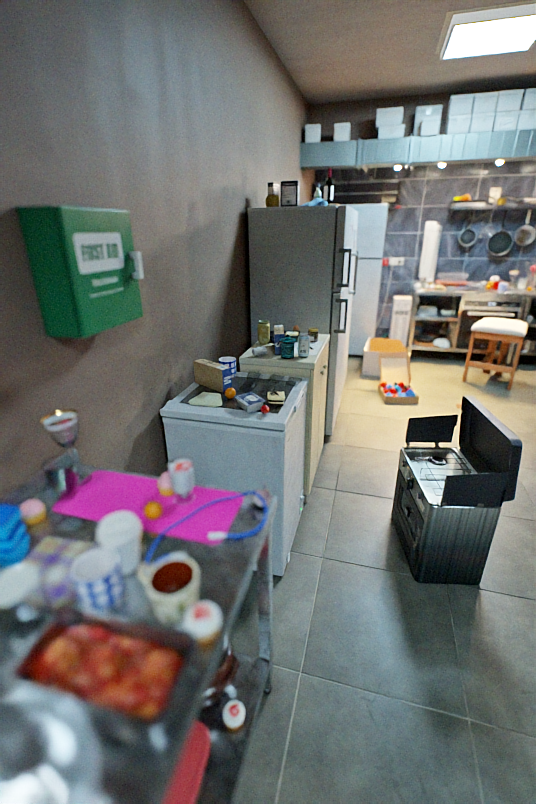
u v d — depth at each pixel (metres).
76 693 0.652
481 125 3.764
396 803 1.181
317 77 3.576
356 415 3.610
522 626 1.697
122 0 1.355
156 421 1.850
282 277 2.775
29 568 0.753
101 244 1.171
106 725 0.623
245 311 2.948
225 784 1.071
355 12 2.498
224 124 2.261
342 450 3.049
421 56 3.159
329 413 3.084
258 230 2.696
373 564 2.016
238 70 2.381
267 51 2.857
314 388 2.161
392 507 2.323
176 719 0.630
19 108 1.024
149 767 0.574
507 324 4.056
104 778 0.563
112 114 1.362
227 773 1.093
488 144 3.797
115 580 0.800
